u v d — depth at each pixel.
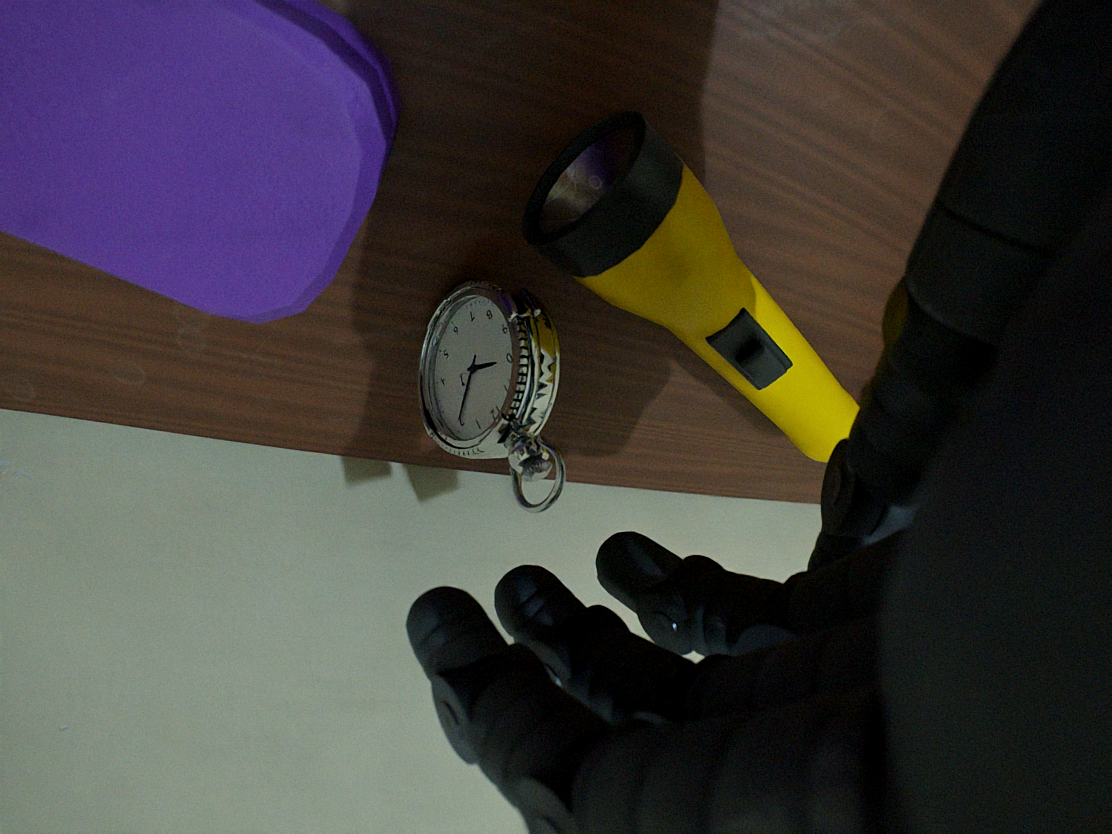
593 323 0.171
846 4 0.108
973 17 0.113
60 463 0.163
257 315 0.106
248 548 0.172
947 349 0.069
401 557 0.192
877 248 0.163
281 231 0.094
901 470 0.086
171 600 0.148
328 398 0.176
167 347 0.150
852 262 0.166
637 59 0.114
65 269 0.125
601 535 0.234
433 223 0.138
